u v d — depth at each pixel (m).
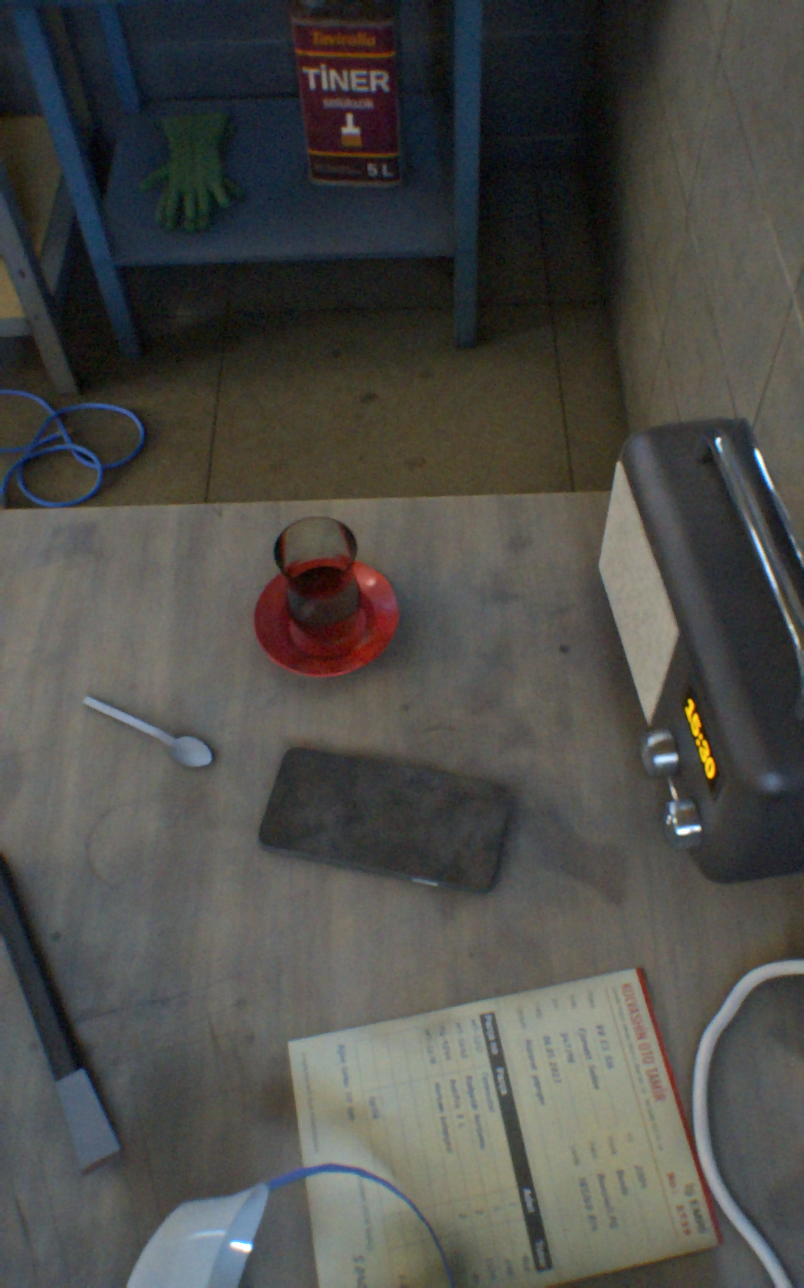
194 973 0.665
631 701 0.763
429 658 0.784
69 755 0.745
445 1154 0.609
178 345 2.033
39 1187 0.603
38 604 0.813
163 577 0.825
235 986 0.660
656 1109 0.620
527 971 0.663
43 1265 0.583
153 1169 0.607
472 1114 0.620
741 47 1.189
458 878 0.686
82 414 1.941
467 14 1.526
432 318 2.064
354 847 0.698
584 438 1.897
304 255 1.843
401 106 1.847
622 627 0.747
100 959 0.670
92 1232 0.591
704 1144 0.604
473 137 1.678
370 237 1.863
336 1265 0.580
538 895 0.689
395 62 1.761
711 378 1.354
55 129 1.647
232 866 0.701
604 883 0.692
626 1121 0.617
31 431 1.920
